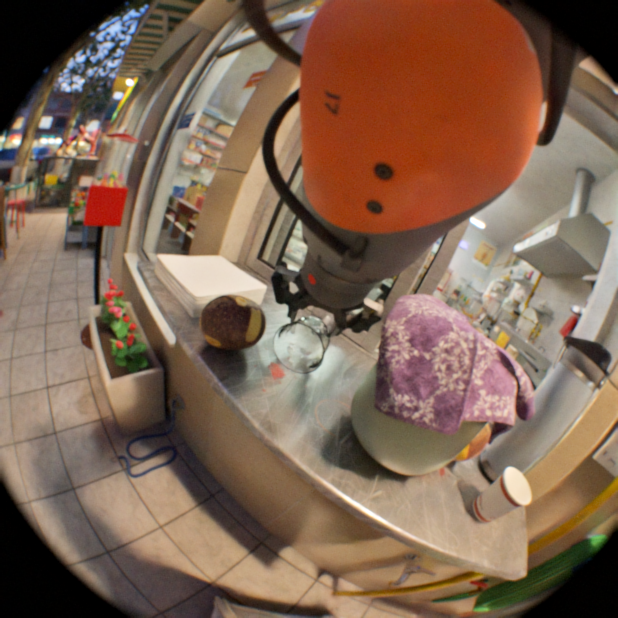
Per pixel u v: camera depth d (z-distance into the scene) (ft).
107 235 5.566
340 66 0.170
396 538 0.456
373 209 0.327
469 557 0.338
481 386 0.432
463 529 0.463
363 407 0.702
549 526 0.520
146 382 2.423
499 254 16.347
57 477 0.907
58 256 4.293
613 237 0.673
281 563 1.745
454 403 0.425
